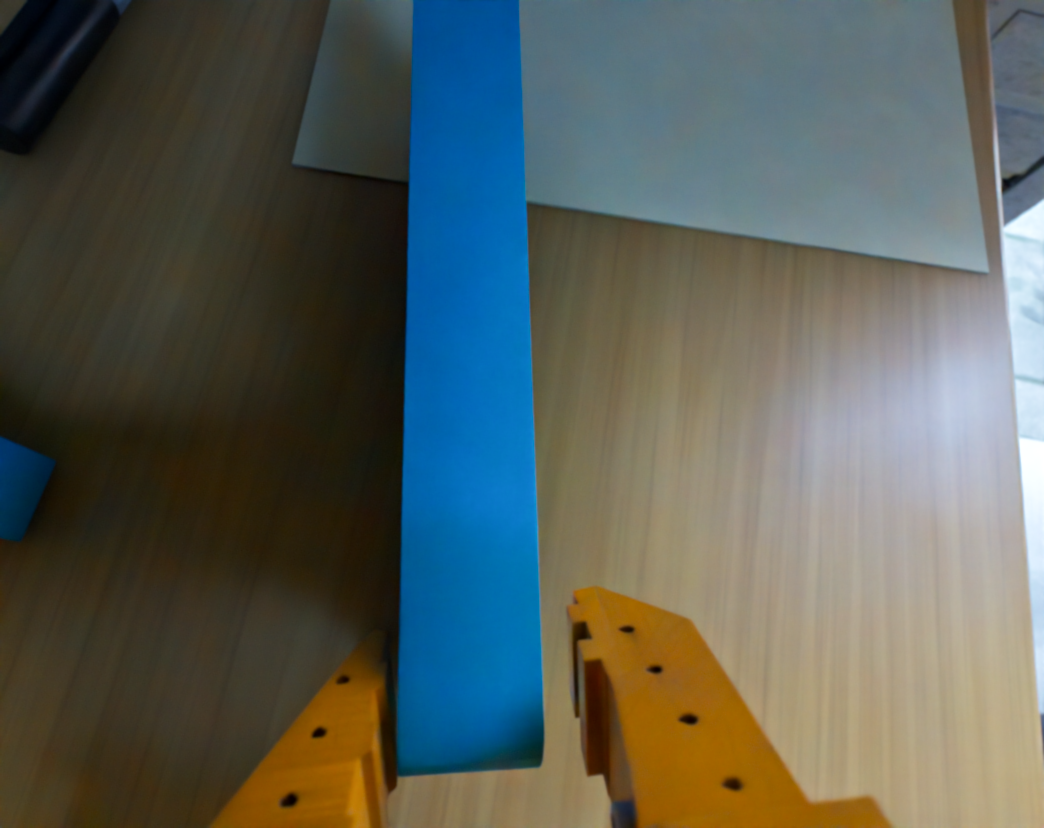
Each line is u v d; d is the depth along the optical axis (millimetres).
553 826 155
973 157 233
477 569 95
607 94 219
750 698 169
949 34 247
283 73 206
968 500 194
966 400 204
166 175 191
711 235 209
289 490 170
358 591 165
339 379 180
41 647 152
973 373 207
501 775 157
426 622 92
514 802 156
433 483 97
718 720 78
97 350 174
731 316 201
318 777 74
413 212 110
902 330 208
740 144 220
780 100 227
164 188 189
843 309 207
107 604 157
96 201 186
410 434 99
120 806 145
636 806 66
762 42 234
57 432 166
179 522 164
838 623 178
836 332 205
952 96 238
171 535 163
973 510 193
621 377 191
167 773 148
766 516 184
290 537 166
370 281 189
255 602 161
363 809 76
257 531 166
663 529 179
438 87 117
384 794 85
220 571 162
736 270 207
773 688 171
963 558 188
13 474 146
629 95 220
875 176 223
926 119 234
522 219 112
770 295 205
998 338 212
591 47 223
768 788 68
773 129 223
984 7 256
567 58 221
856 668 175
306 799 71
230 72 204
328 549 167
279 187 194
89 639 154
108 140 192
